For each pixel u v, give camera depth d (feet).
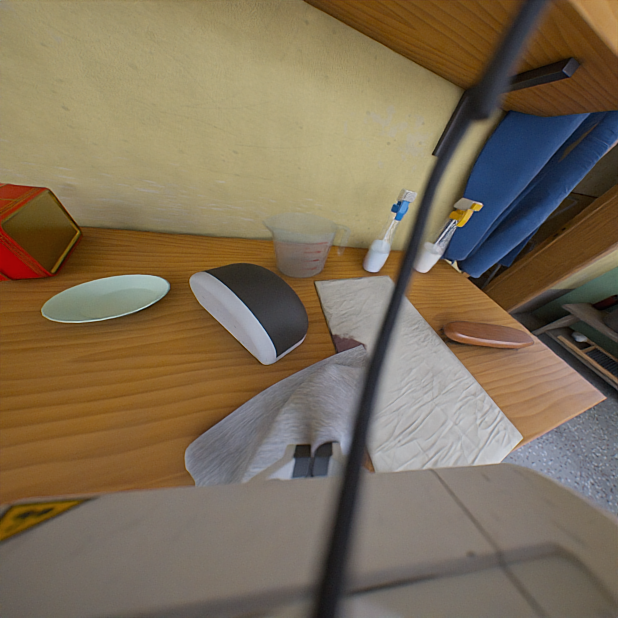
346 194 1.512
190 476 0.480
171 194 1.226
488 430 0.727
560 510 0.204
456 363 0.963
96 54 0.780
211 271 0.700
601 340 4.772
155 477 0.466
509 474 0.257
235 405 0.621
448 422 0.719
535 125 1.258
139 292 0.879
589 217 3.857
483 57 0.829
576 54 0.680
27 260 0.753
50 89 0.818
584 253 3.884
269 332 0.637
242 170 1.217
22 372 0.568
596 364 4.057
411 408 0.730
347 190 1.488
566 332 4.974
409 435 0.655
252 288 0.657
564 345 4.482
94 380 0.591
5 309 0.699
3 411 0.497
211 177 1.206
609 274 4.734
